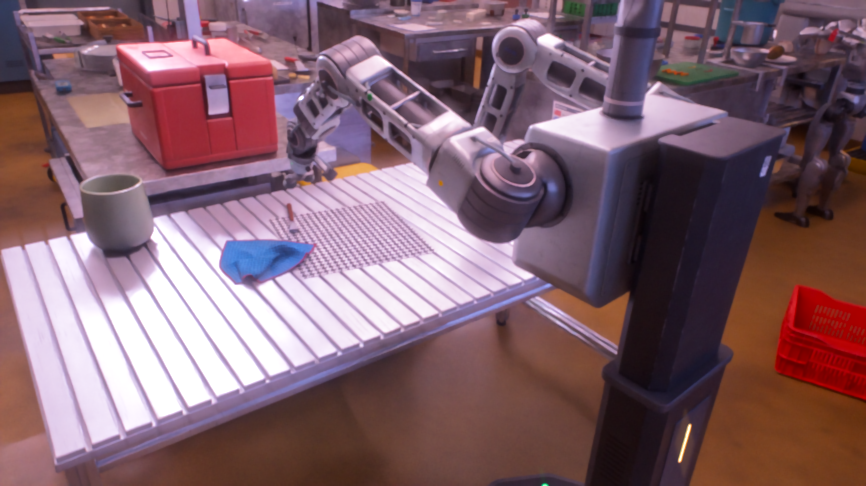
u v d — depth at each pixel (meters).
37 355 1.172
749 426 2.231
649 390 0.977
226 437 2.106
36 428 2.122
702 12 6.105
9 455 2.017
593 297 0.956
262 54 3.385
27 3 6.034
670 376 0.962
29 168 4.181
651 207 0.892
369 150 3.194
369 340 1.248
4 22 5.531
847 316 2.643
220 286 1.403
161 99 1.695
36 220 3.503
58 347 1.214
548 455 2.077
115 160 1.848
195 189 2.063
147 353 1.185
